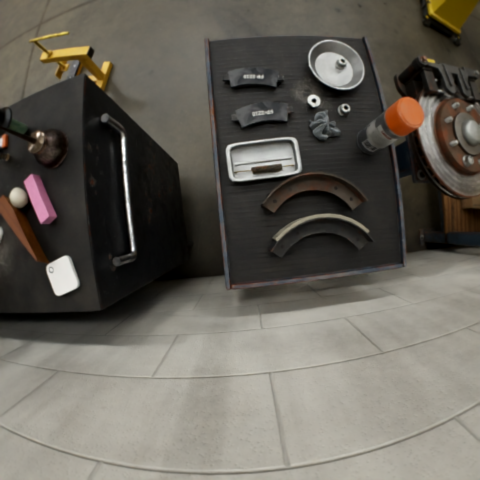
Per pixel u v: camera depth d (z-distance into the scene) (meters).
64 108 0.430
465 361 0.296
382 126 0.478
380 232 0.612
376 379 0.330
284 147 0.609
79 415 0.287
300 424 0.269
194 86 1.409
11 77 1.429
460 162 0.538
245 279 0.620
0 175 0.435
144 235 0.712
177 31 1.404
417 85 0.591
